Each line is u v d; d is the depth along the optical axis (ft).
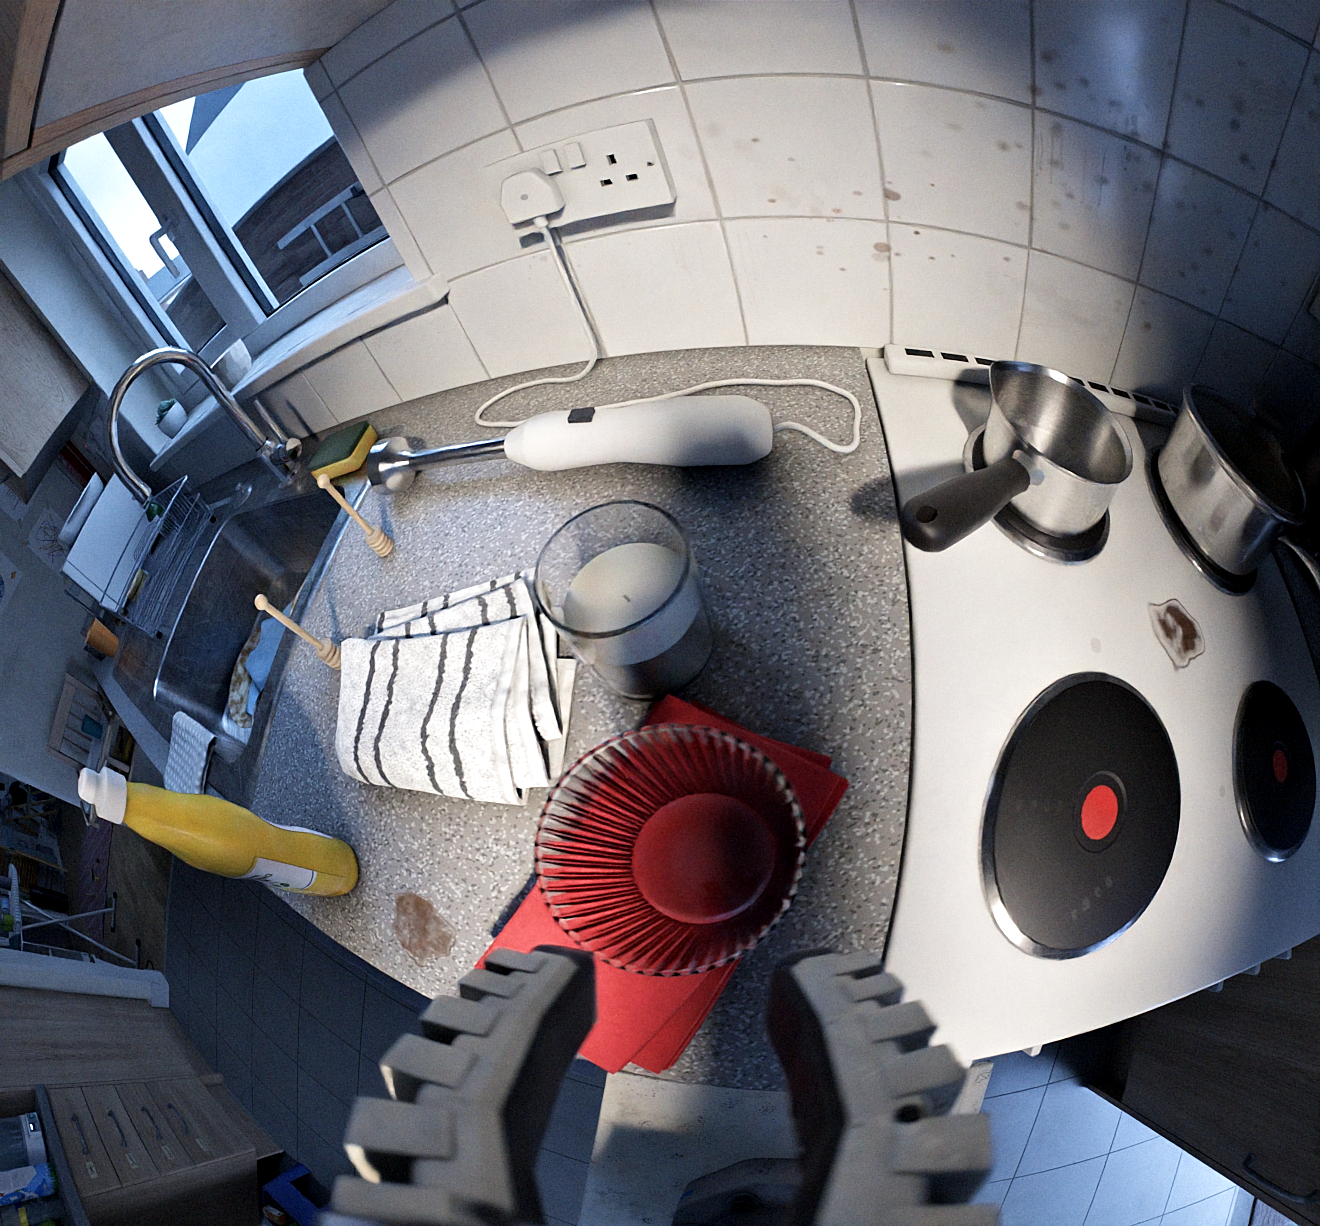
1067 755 0.665
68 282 1.026
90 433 2.030
